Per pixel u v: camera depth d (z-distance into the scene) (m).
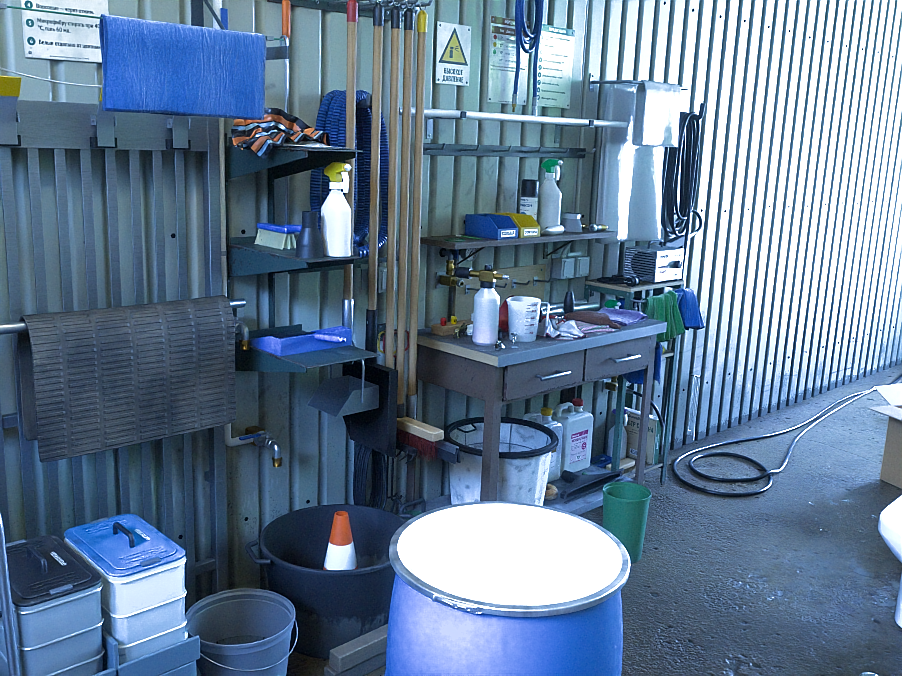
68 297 2.243
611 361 3.313
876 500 4.024
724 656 2.742
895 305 6.376
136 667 1.991
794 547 3.515
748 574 3.277
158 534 2.139
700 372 4.637
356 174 2.822
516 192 3.416
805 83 4.844
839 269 5.598
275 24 2.579
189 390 2.333
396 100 2.615
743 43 4.337
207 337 2.341
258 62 2.080
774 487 4.131
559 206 3.389
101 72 2.278
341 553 2.723
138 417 2.246
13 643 1.803
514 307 3.258
